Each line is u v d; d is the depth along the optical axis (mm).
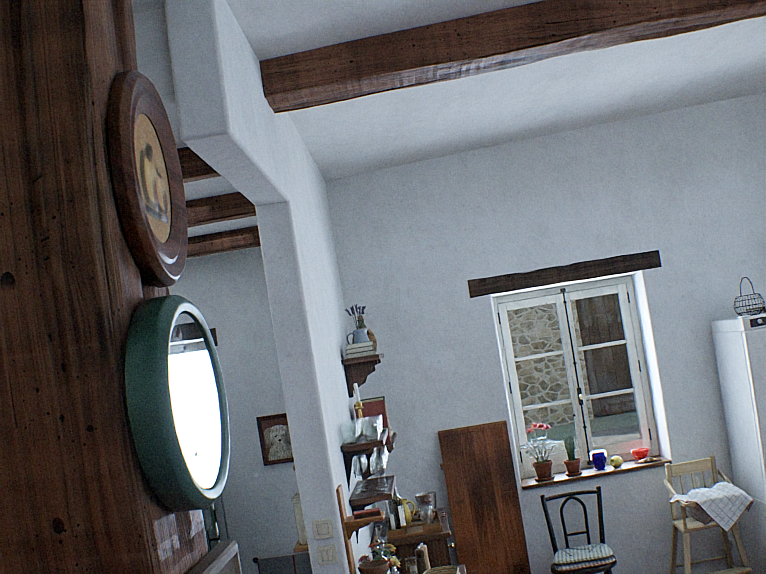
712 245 6273
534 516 6217
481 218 6335
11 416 1027
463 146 6178
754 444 5626
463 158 6360
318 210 5427
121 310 1057
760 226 6269
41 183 1044
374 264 6341
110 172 1090
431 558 5239
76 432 1032
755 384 5525
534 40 3598
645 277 6277
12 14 1067
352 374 5456
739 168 6295
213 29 2730
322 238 5397
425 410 6278
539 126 6024
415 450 6266
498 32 3620
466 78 4533
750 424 5655
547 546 6203
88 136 1048
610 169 6324
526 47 3599
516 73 4620
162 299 1117
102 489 1018
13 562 1018
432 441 6266
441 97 4800
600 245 6299
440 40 3622
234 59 2988
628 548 6184
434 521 5583
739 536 5664
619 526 6194
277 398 6314
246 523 6276
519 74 4650
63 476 1019
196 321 1226
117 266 1061
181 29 2732
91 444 1024
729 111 6318
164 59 2780
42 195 1044
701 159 6307
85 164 1043
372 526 5636
